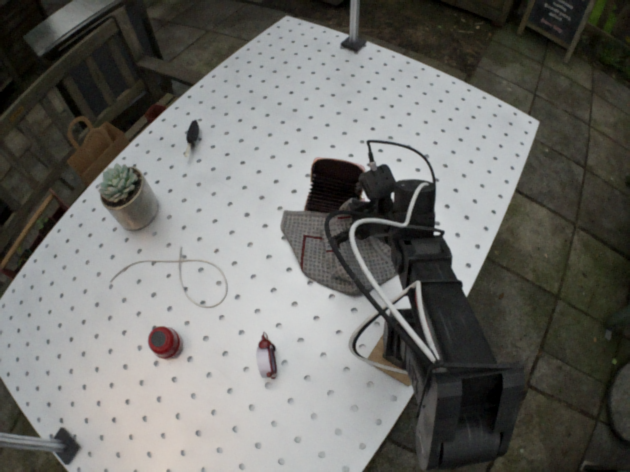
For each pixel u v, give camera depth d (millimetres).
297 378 666
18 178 1962
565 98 2213
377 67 1058
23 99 1018
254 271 766
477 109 979
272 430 621
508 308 1551
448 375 307
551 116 2117
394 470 1257
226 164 894
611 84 2352
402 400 643
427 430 319
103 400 633
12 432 1237
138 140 944
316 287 749
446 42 2456
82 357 673
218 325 713
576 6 2071
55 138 2107
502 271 1634
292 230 796
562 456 1215
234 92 1015
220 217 826
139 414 625
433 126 945
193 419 626
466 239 792
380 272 750
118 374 660
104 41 1219
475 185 858
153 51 1840
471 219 815
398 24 2558
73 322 708
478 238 793
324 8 2669
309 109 974
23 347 673
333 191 776
